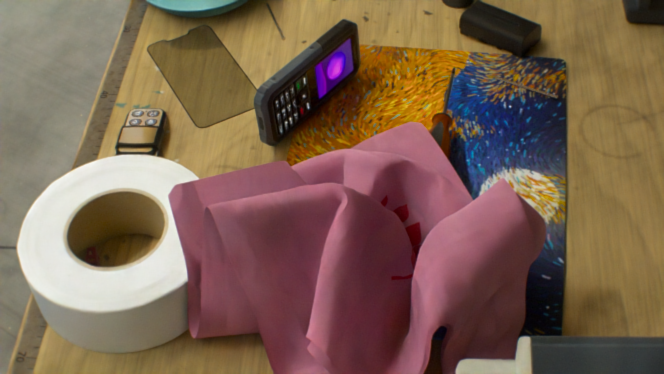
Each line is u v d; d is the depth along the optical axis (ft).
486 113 3.094
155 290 2.492
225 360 2.559
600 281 2.659
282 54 3.342
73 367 2.562
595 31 3.351
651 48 3.282
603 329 2.557
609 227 2.781
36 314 2.679
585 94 3.145
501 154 2.976
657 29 3.348
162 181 2.730
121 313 2.469
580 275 2.677
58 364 2.570
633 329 2.550
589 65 3.236
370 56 3.298
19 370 2.559
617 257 2.709
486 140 3.017
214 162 3.027
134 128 3.075
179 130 3.128
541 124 3.051
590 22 3.384
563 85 3.164
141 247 2.822
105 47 8.115
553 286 2.647
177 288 2.499
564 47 3.301
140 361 2.567
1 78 7.946
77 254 2.721
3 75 7.970
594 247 2.737
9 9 8.577
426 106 3.127
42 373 2.553
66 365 2.567
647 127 3.035
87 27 8.313
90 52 8.085
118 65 3.353
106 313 2.464
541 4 3.460
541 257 2.714
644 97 3.125
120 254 2.809
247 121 3.137
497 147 2.996
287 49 3.358
